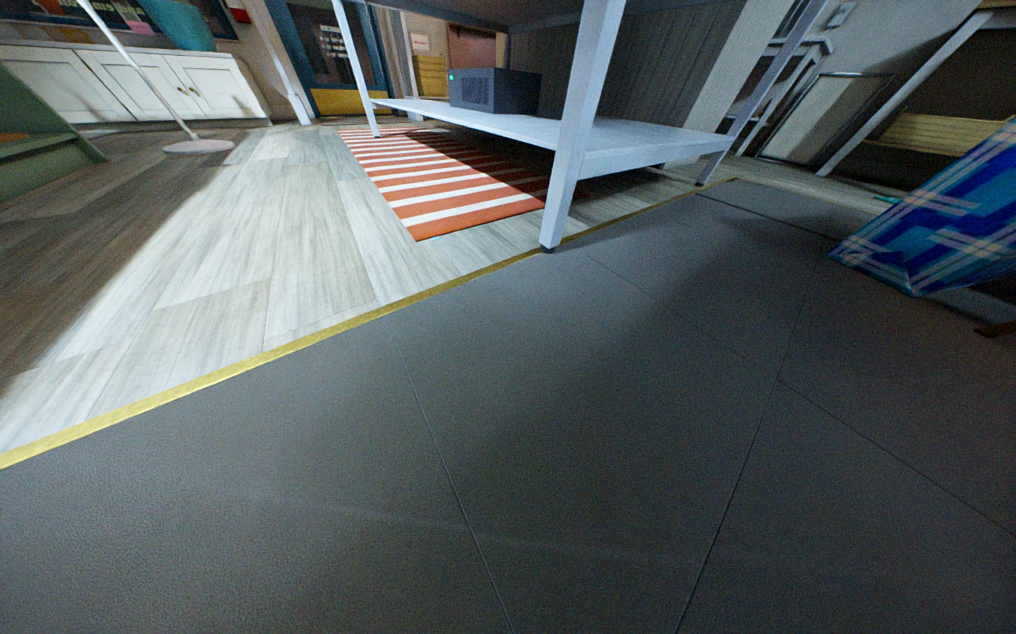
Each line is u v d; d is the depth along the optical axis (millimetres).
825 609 172
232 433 241
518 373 317
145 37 1490
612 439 261
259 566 175
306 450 235
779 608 173
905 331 423
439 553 188
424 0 1197
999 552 199
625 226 697
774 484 234
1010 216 401
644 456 249
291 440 241
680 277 512
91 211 596
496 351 342
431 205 712
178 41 1396
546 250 544
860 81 1466
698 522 210
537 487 225
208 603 159
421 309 395
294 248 511
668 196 954
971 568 191
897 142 1393
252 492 207
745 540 202
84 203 630
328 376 297
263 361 304
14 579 158
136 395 261
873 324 433
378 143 1408
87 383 267
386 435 251
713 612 170
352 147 1284
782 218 857
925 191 479
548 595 174
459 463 236
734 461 249
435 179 916
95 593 158
